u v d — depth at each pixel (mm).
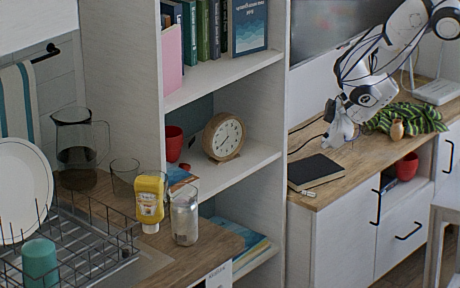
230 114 2974
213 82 2738
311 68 3586
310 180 3184
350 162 3347
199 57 2873
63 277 2318
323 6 3324
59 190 2678
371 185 3312
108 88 2698
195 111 3154
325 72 3661
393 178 3606
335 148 3217
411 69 3741
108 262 2369
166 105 2612
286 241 3240
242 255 3118
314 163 3286
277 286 3276
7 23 2095
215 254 2380
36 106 2569
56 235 2483
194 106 3144
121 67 2628
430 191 3655
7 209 2417
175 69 2671
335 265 3281
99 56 2680
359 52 3153
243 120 3137
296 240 3205
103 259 2381
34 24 2149
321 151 3424
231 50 2879
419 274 3799
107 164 2815
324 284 3262
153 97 2574
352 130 3229
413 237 3656
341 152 3413
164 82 2640
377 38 3016
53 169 2767
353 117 3218
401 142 3468
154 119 2600
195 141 3131
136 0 2499
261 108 3063
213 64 2853
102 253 2360
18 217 2439
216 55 2879
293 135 3539
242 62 2860
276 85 2987
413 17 2930
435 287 3130
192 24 2792
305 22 3273
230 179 2906
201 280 2408
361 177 3253
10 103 2502
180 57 2678
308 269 3208
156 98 2567
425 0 2939
